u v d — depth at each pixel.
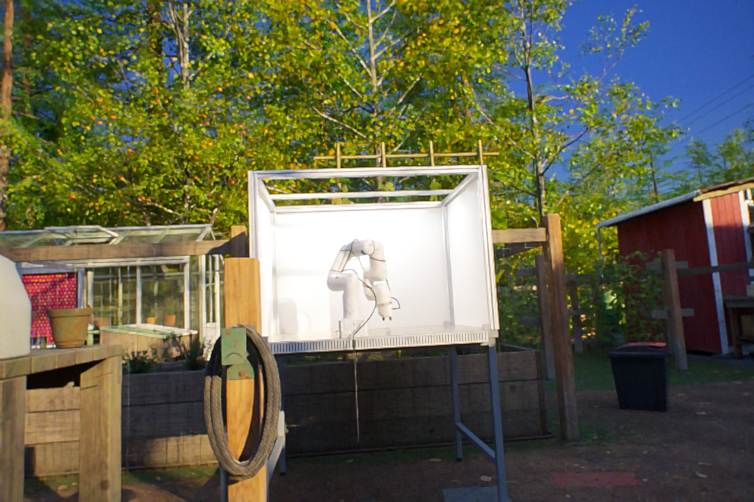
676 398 4.272
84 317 1.499
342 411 3.175
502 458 2.143
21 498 1.091
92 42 8.549
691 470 2.525
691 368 5.904
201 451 3.079
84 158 8.905
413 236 3.016
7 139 11.109
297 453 3.123
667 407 3.831
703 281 6.887
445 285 2.999
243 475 1.269
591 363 6.800
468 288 2.626
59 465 3.004
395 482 2.563
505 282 3.207
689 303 7.174
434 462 2.858
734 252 6.803
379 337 2.116
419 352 4.065
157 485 2.707
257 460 1.262
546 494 2.306
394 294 2.966
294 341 2.114
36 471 2.990
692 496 2.202
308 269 2.939
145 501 2.478
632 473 2.523
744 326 6.458
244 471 1.255
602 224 8.881
